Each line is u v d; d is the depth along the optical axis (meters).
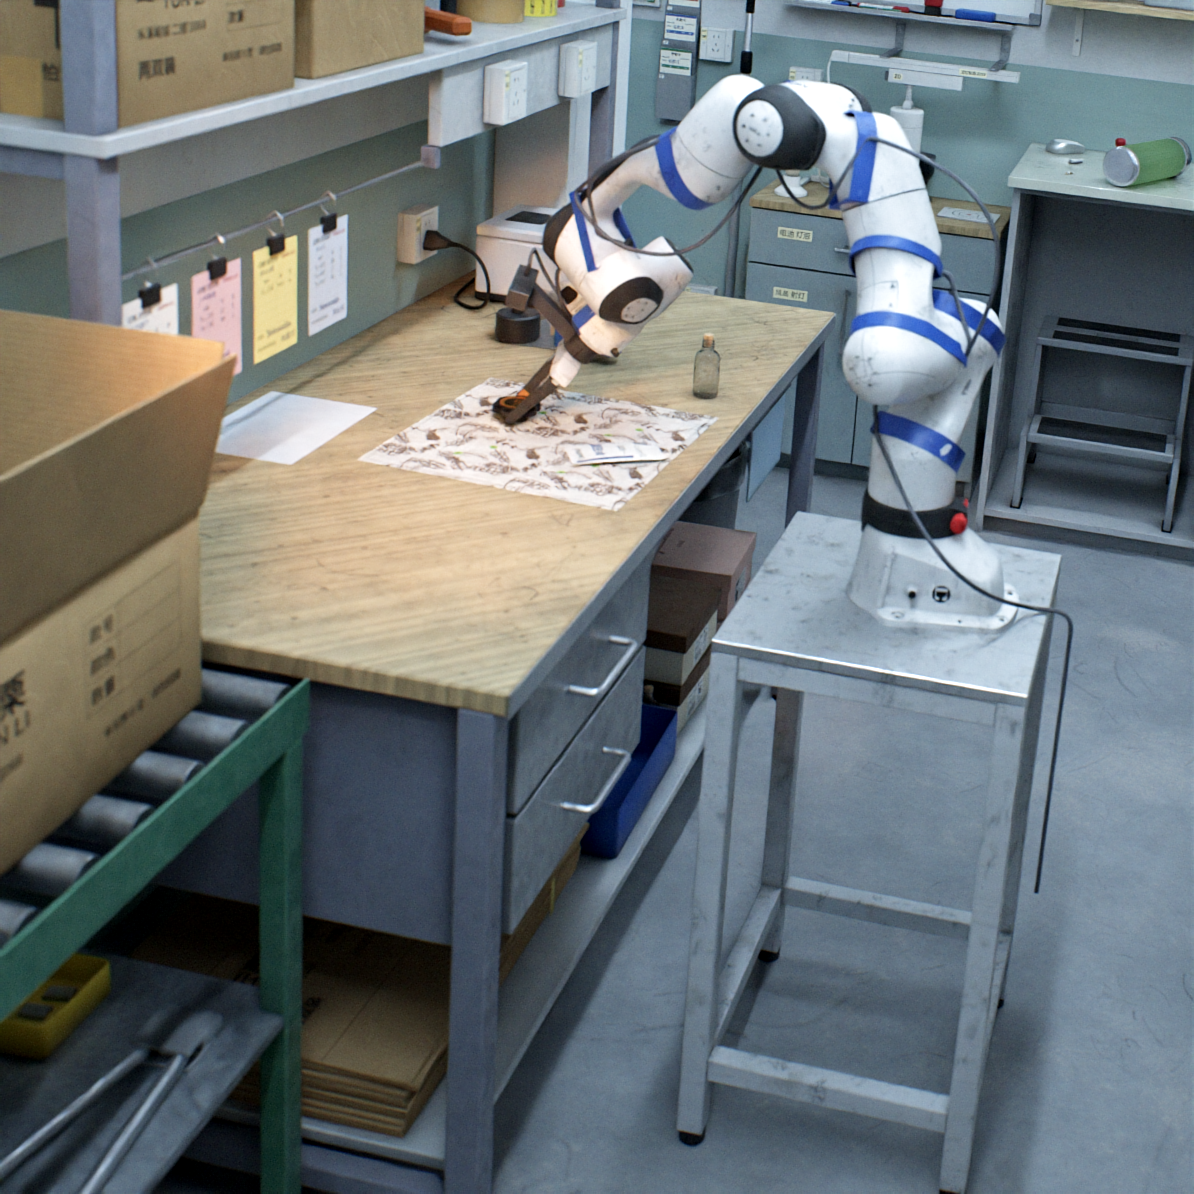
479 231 2.963
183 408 1.481
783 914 2.553
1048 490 4.340
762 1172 2.160
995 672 1.996
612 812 2.463
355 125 2.667
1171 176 4.093
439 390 2.536
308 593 1.873
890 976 2.552
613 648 2.075
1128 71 4.327
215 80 1.840
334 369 2.581
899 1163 2.197
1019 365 4.558
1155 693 3.488
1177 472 4.115
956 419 2.095
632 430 2.450
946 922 2.481
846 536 2.334
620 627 2.092
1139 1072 2.403
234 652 1.755
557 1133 2.190
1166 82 4.315
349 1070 1.928
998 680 1.978
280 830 1.717
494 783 1.744
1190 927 2.739
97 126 1.644
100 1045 1.707
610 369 2.704
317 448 2.275
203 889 1.886
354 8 2.136
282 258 2.056
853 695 1.992
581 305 2.398
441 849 1.815
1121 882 2.840
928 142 4.465
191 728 1.610
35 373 1.621
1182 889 2.837
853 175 2.032
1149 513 4.255
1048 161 4.171
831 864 2.811
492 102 2.529
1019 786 2.404
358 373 2.574
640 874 2.735
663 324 2.964
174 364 1.604
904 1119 2.120
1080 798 3.078
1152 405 4.517
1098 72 4.342
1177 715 3.408
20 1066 1.670
